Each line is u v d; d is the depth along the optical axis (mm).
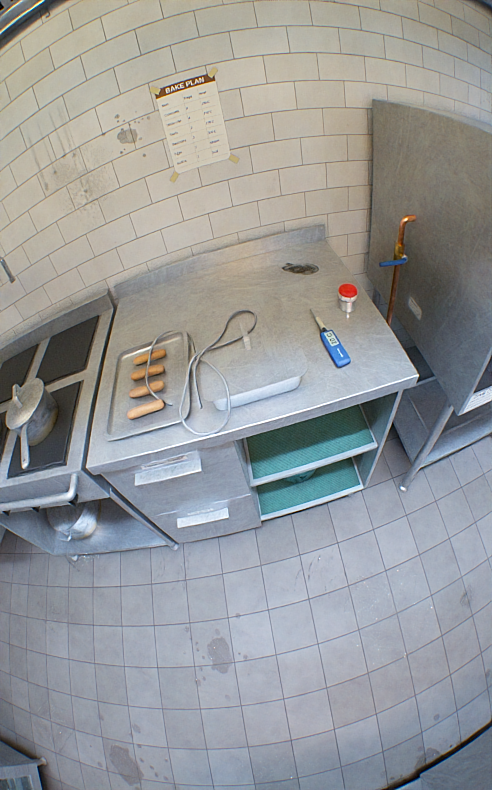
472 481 1275
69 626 1216
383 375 704
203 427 720
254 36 576
